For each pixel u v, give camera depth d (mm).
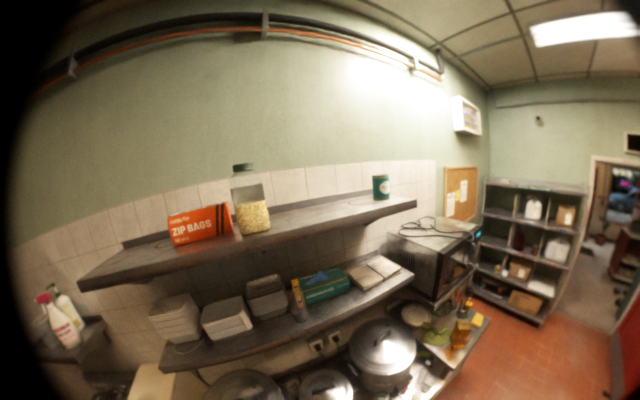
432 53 1007
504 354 1111
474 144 1525
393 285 725
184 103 426
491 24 542
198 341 422
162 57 309
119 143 308
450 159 1296
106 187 303
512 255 1778
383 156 931
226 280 634
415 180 1102
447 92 1160
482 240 1875
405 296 1005
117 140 300
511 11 366
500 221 1893
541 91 1000
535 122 1196
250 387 534
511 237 1606
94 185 264
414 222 1101
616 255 943
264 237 416
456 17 586
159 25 218
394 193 1023
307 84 651
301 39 577
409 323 1023
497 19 479
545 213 1333
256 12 402
